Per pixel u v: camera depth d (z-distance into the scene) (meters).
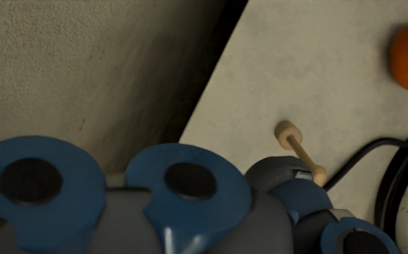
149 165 0.052
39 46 0.120
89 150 0.280
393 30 0.247
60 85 0.160
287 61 0.263
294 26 0.255
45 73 0.137
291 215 0.057
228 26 1.002
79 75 0.180
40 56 0.125
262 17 0.256
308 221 0.072
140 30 0.256
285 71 0.265
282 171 0.087
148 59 0.342
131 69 0.293
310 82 0.265
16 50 0.104
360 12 0.247
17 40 0.101
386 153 0.274
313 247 0.066
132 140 0.509
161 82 0.517
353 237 0.064
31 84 0.128
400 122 0.266
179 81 0.801
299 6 0.251
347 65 0.259
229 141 0.282
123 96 0.314
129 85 0.316
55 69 0.145
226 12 0.992
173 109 1.063
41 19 0.111
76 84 0.182
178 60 0.586
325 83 0.264
